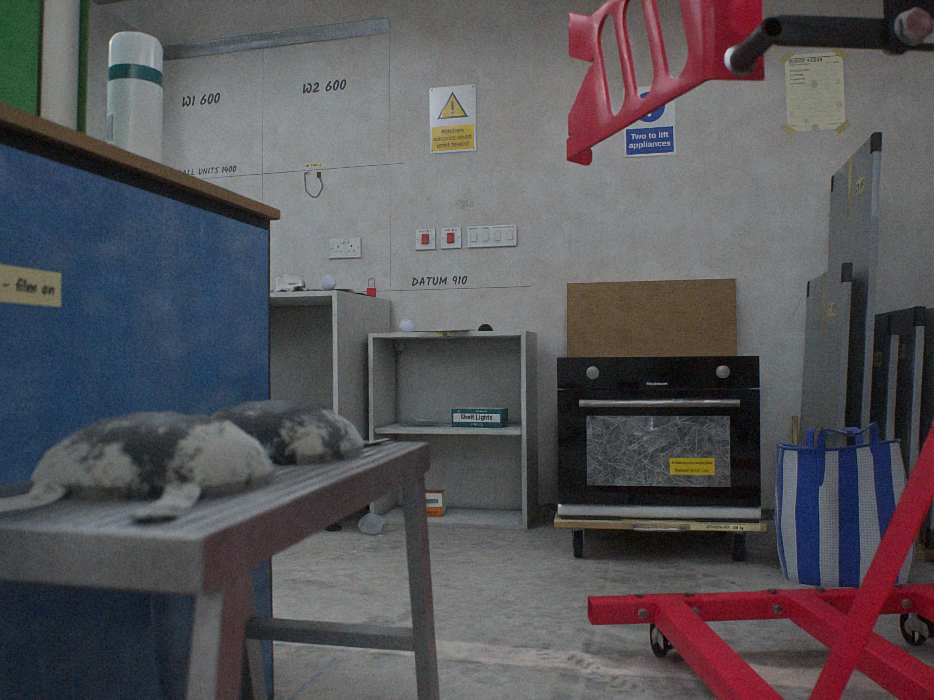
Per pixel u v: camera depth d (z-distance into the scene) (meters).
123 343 1.019
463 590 2.082
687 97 3.038
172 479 0.639
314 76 3.416
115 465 0.644
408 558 1.053
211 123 3.534
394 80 3.327
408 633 1.089
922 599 1.552
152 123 1.240
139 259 1.053
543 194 3.167
